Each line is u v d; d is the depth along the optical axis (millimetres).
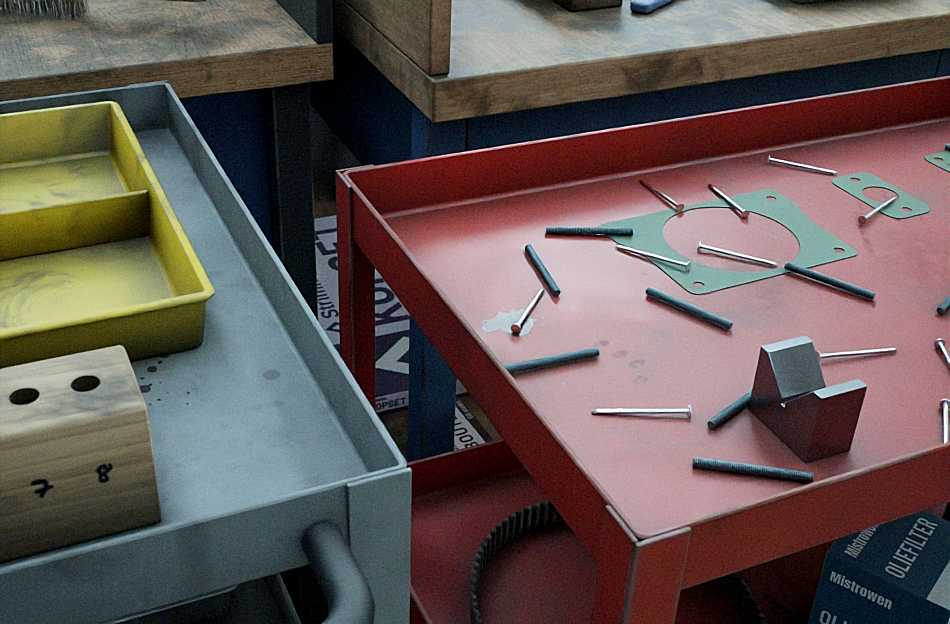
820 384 745
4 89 1059
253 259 840
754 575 1090
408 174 968
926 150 1133
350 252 953
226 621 1020
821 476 714
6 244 842
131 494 609
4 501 579
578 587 1070
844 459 729
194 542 572
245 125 1241
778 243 964
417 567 1084
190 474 662
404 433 1692
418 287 826
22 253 851
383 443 629
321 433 697
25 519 590
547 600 1055
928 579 910
